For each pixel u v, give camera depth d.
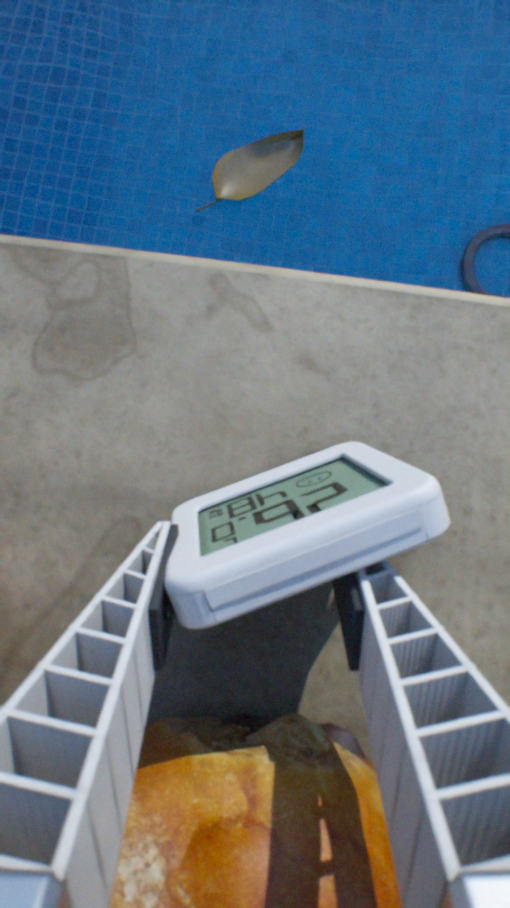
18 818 0.073
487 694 0.085
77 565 0.171
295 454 0.178
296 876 0.104
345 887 0.105
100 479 0.178
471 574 0.167
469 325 0.187
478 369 0.183
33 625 0.167
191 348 0.188
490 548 0.169
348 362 0.185
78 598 0.169
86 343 0.190
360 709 0.159
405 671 0.100
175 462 0.178
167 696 0.161
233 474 0.177
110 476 0.178
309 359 0.186
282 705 0.160
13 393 0.186
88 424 0.183
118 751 0.085
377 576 0.115
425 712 0.091
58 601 0.169
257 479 0.165
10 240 0.205
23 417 0.184
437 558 0.169
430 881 0.066
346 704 0.159
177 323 0.191
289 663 0.163
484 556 0.168
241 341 0.188
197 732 0.133
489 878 0.056
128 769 0.092
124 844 0.110
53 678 0.090
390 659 0.092
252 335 0.189
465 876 0.057
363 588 0.111
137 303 0.193
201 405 0.183
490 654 0.161
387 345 0.186
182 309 0.192
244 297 0.192
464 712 0.092
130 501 0.176
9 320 0.193
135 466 0.179
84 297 0.194
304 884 0.103
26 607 0.169
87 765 0.073
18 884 0.056
